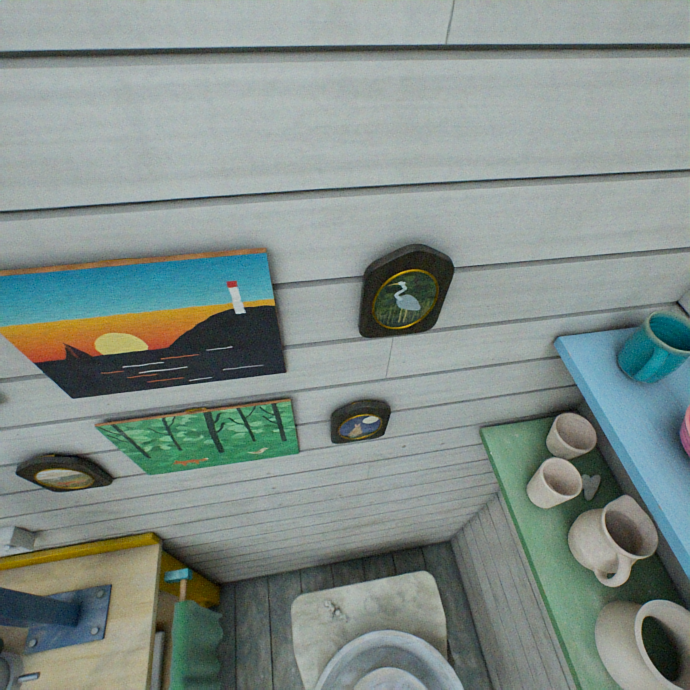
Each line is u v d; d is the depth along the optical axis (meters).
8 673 0.769
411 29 0.310
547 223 0.490
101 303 0.445
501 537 1.439
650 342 0.576
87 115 0.317
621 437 0.570
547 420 0.944
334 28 0.301
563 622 0.707
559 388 0.861
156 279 0.431
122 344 0.506
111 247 0.412
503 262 0.530
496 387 0.804
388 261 0.464
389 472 1.078
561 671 1.152
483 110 0.369
